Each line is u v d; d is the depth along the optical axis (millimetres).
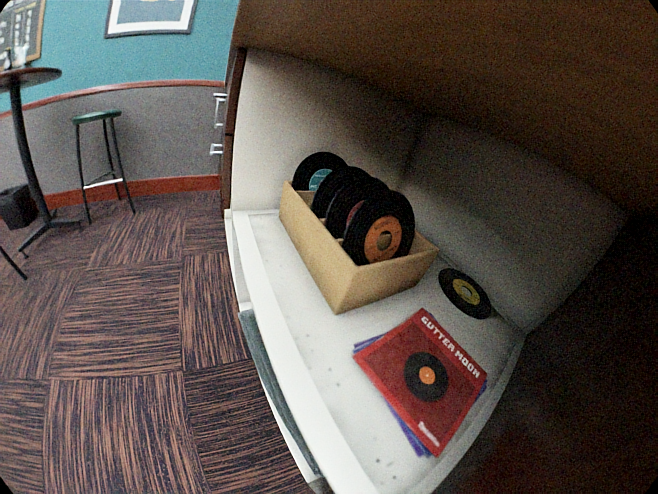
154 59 693
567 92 70
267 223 457
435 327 305
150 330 546
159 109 941
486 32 73
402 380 218
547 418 83
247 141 377
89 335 396
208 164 1411
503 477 61
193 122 1142
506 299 391
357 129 475
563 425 58
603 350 73
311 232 334
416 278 369
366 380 220
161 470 216
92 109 622
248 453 355
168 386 427
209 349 588
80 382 263
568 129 116
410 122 527
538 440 69
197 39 754
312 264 343
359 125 470
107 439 196
